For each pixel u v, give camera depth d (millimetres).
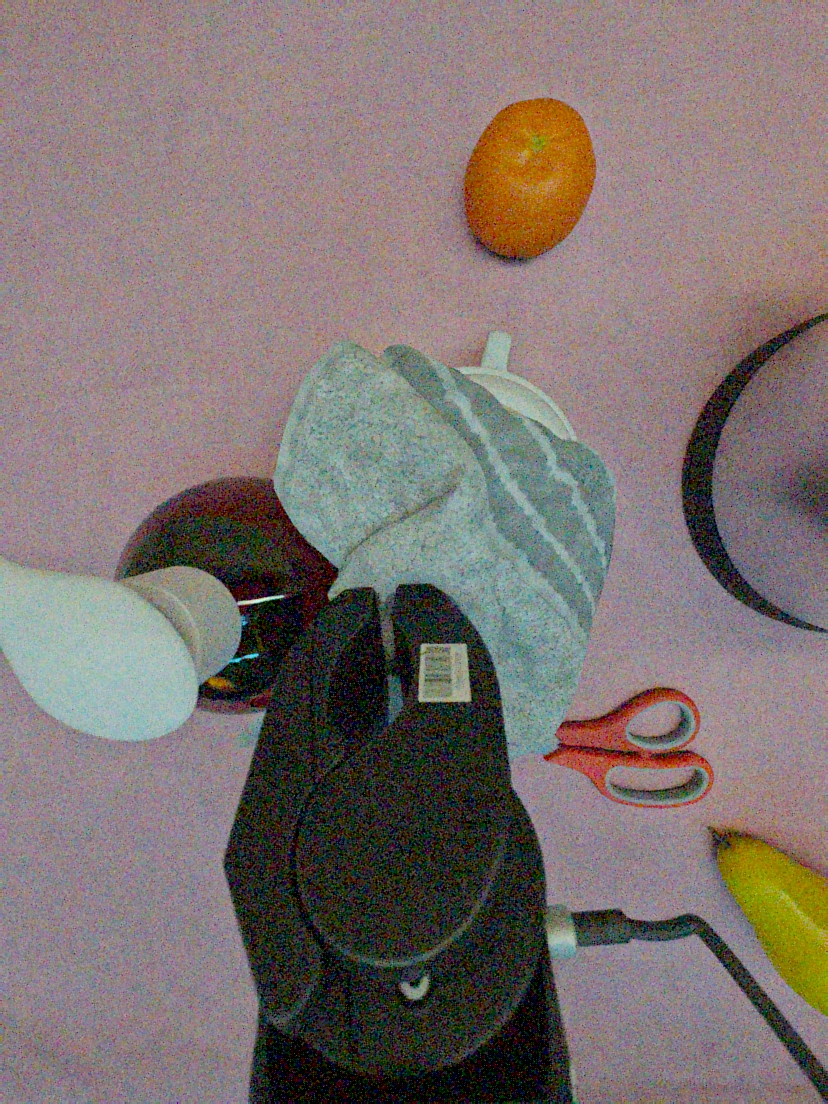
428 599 166
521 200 208
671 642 274
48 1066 332
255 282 262
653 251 250
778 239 246
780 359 217
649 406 259
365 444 164
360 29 244
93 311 268
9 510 285
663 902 293
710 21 236
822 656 270
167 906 311
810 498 177
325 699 123
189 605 144
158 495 279
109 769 302
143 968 318
